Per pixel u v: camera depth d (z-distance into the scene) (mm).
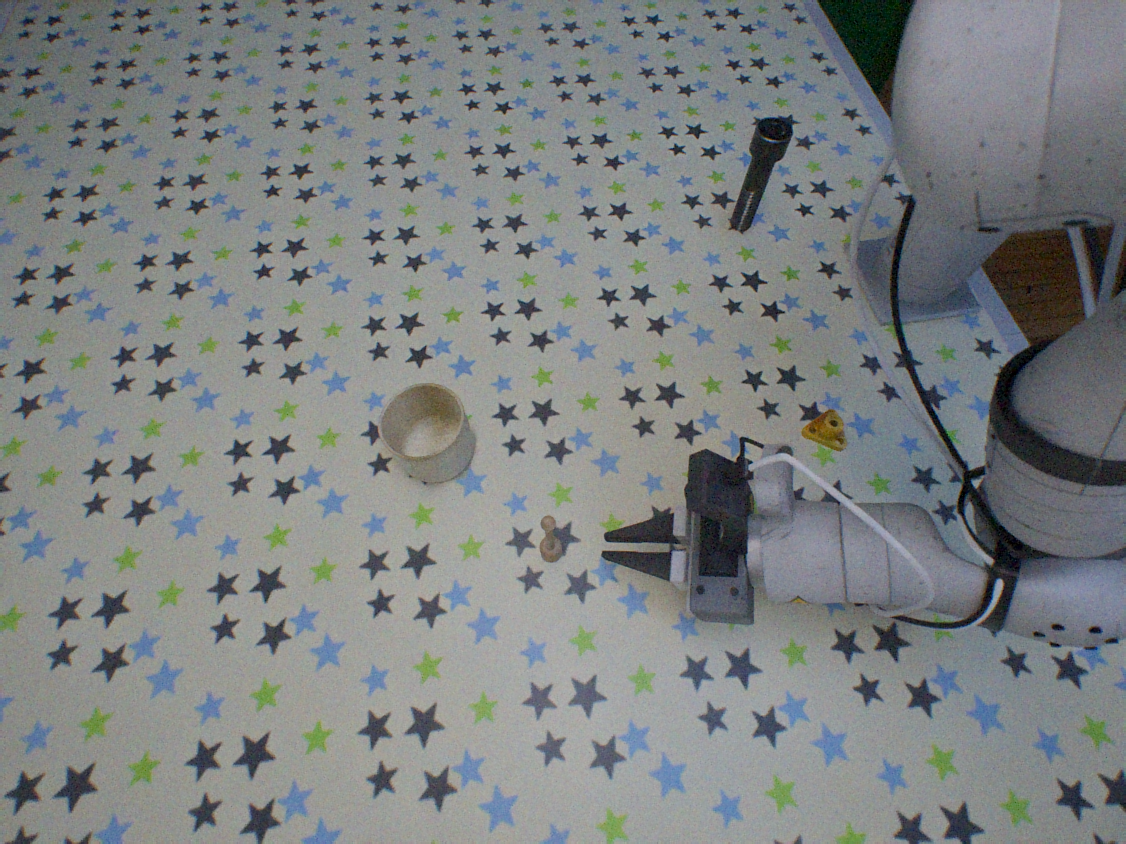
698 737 470
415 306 665
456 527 547
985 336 652
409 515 552
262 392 612
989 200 162
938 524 552
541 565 532
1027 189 154
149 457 577
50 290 671
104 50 880
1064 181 148
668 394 615
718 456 339
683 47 896
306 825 441
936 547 357
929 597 317
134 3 938
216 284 677
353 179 758
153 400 606
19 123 803
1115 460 230
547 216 731
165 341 640
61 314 656
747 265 697
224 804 446
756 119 820
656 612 514
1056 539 285
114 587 520
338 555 534
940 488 569
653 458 581
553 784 454
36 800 446
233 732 468
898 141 166
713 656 497
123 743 464
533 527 548
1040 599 321
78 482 564
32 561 529
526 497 561
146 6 934
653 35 909
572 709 478
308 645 499
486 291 676
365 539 541
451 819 443
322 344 640
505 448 585
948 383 624
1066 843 439
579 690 485
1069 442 237
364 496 560
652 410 606
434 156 779
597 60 879
